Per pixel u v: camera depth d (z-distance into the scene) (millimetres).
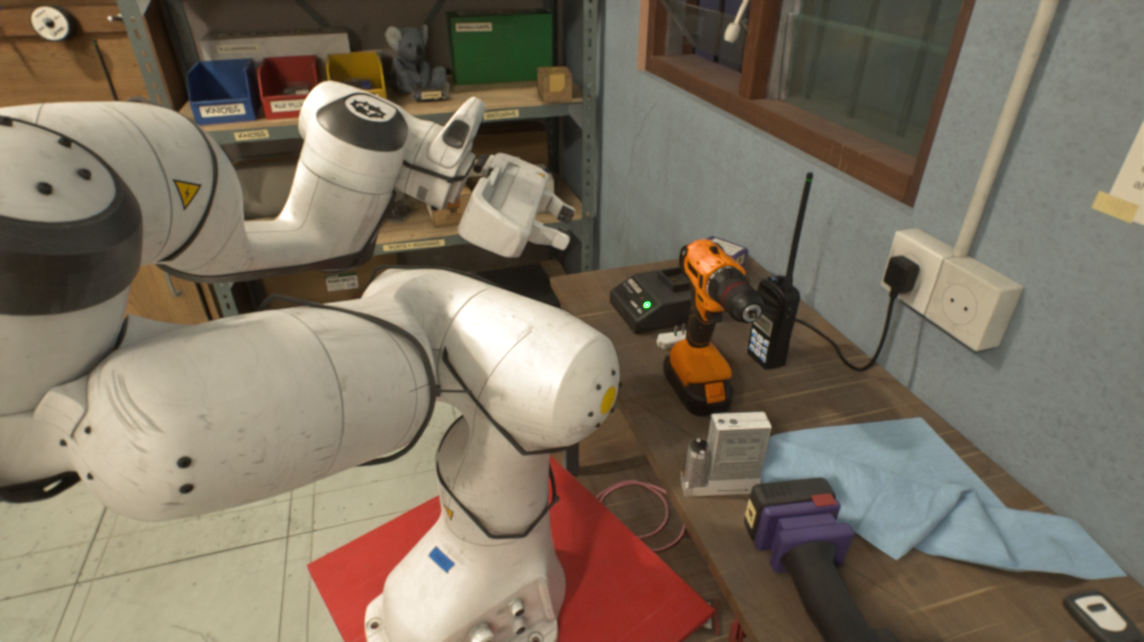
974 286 787
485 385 495
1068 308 718
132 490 303
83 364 313
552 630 684
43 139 281
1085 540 721
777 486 703
